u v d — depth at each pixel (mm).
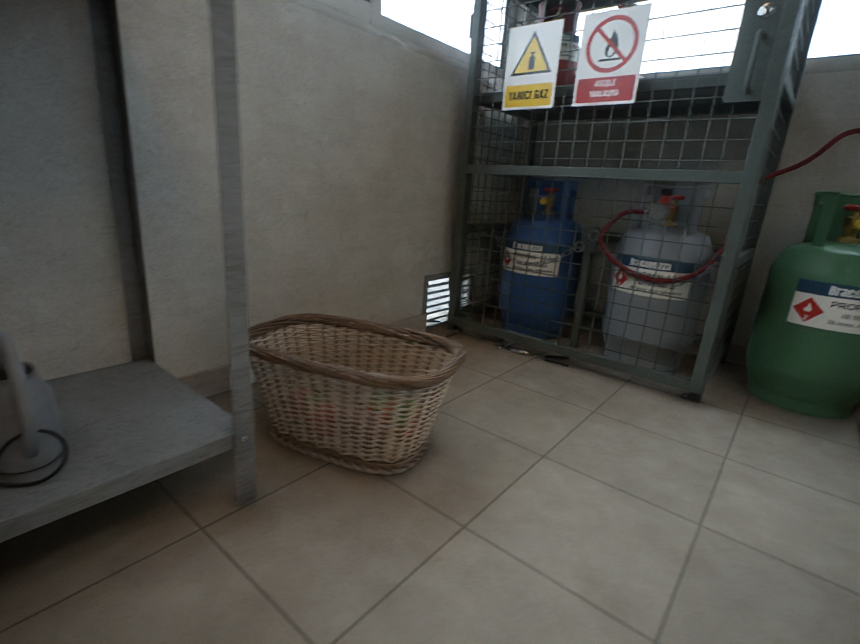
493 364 1508
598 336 1886
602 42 1289
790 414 1280
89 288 928
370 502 820
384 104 1405
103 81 856
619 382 1427
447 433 1066
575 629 604
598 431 1120
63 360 923
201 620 584
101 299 949
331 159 1303
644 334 1498
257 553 693
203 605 604
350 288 1472
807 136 1445
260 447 964
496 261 2005
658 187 1578
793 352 1257
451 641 578
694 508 859
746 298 1621
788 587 693
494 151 1914
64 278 893
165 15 921
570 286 1747
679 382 1313
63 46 815
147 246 992
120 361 1004
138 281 980
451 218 1794
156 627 571
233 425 743
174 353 1090
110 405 813
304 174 1247
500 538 754
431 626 596
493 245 2080
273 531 738
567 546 746
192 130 1008
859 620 645
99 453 676
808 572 724
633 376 1483
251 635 569
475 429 1092
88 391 858
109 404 817
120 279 967
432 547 726
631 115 1715
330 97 1254
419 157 1577
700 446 1081
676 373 1533
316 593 633
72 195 873
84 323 936
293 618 595
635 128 1751
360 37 1284
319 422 904
